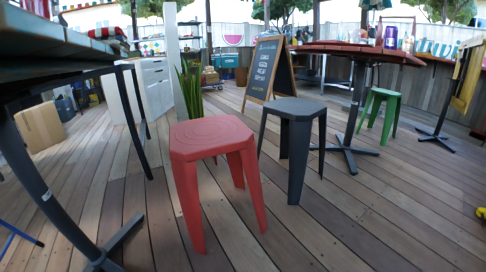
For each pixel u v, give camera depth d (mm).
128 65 897
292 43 4540
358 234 611
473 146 1125
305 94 2978
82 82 3063
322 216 727
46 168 991
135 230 643
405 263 439
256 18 8869
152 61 1833
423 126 1653
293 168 738
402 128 1601
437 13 5192
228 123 592
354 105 1027
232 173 867
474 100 1461
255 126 1700
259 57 1786
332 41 875
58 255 428
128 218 698
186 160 429
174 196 863
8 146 199
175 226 690
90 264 404
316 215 736
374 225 635
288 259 555
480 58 644
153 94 1910
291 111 697
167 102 2308
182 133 529
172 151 435
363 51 611
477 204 547
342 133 1517
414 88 2321
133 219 662
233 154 789
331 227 666
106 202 771
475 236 407
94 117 2307
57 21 685
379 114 1968
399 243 524
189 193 467
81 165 1076
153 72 1880
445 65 1736
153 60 1854
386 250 513
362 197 802
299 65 4674
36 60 112
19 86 166
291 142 706
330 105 2358
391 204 724
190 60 4570
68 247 478
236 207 806
